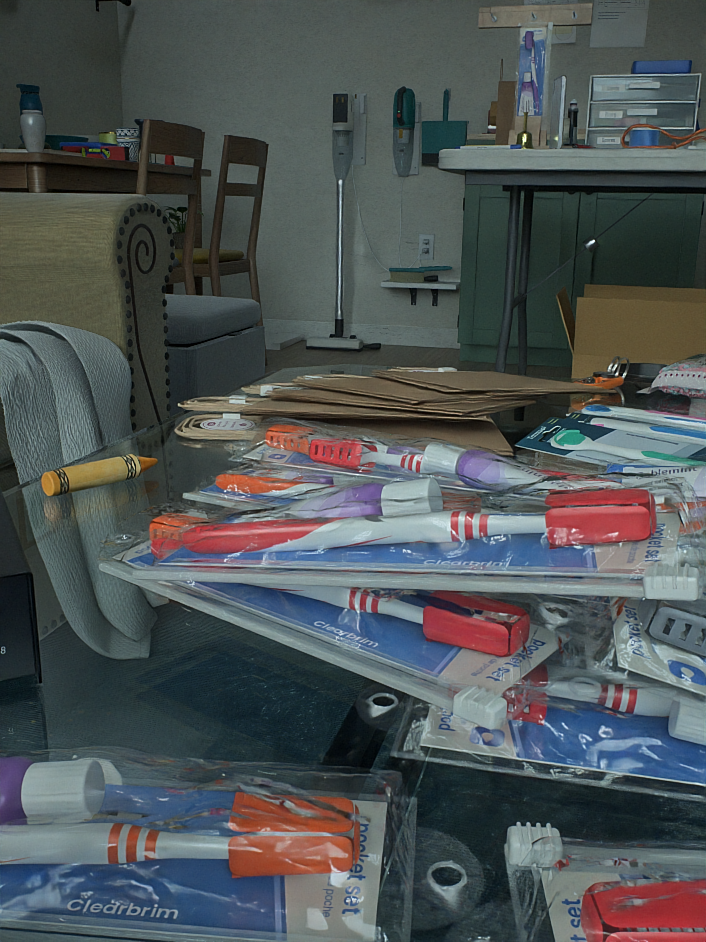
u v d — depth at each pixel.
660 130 1.977
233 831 0.276
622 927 0.222
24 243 1.319
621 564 0.298
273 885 0.254
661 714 0.338
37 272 1.336
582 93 3.808
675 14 3.640
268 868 0.252
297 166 4.213
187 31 4.188
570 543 0.315
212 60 4.192
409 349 4.172
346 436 0.746
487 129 3.946
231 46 4.151
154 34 4.233
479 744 0.326
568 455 0.709
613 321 2.273
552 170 1.931
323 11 4.003
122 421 1.291
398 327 4.270
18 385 1.113
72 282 1.333
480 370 3.660
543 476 0.447
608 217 3.523
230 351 1.961
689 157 1.833
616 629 0.308
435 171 4.052
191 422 0.783
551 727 0.337
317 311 4.369
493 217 3.639
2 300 1.373
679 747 0.326
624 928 0.229
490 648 0.326
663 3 3.642
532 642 0.344
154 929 0.238
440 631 0.336
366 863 0.263
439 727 0.336
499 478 0.450
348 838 0.269
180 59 4.231
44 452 1.151
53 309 1.353
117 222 1.294
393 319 4.279
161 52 4.246
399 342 4.287
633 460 0.687
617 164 1.874
